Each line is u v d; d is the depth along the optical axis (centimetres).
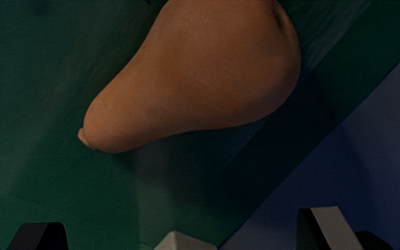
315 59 27.8
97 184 30.5
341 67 28.4
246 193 32.9
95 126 24.7
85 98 26.9
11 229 31.5
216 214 33.6
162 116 22.4
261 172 32.0
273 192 33.4
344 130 31.3
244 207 33.6
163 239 34.1
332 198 34.7
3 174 28.9
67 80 26.1
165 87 21.1
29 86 25.9
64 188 30.2
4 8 23.4
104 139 24.8
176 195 32.0
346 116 30.7
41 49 24.9
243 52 19.6
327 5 26.0
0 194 29.7
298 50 22.1
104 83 26.6
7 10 23.4
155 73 21.3
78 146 28.6
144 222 32.9
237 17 19.6
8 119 26.9
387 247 8.4
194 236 34.5
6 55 24.7
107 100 24.1
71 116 27.4
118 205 31.7
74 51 25.3
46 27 24.3
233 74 19.8
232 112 20.8
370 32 27.4
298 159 31.9
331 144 31.8
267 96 20.6
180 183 31.5
